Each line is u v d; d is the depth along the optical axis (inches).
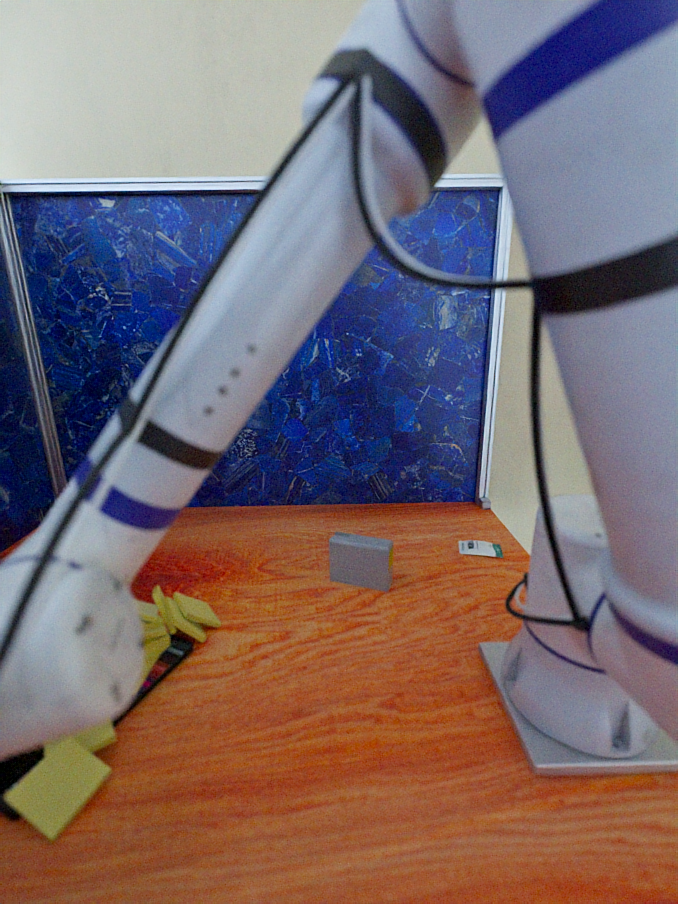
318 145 12.88
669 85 7.84
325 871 17.36
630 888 16.70
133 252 44.24
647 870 17.24
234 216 43.46
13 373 44.23
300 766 21.48
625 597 14.44
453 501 52.33
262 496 51.80
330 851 18.01
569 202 9.43
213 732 23.33
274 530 45.91
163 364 12.98
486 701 24.97
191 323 12.57
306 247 13.19
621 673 17.25
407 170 12.94
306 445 50.13
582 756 21.09
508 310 48.17
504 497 54.36
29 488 46.25
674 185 8.42
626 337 10.05
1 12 40.31
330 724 23.69
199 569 38.83
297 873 17.31
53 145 43.30
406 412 49.23
